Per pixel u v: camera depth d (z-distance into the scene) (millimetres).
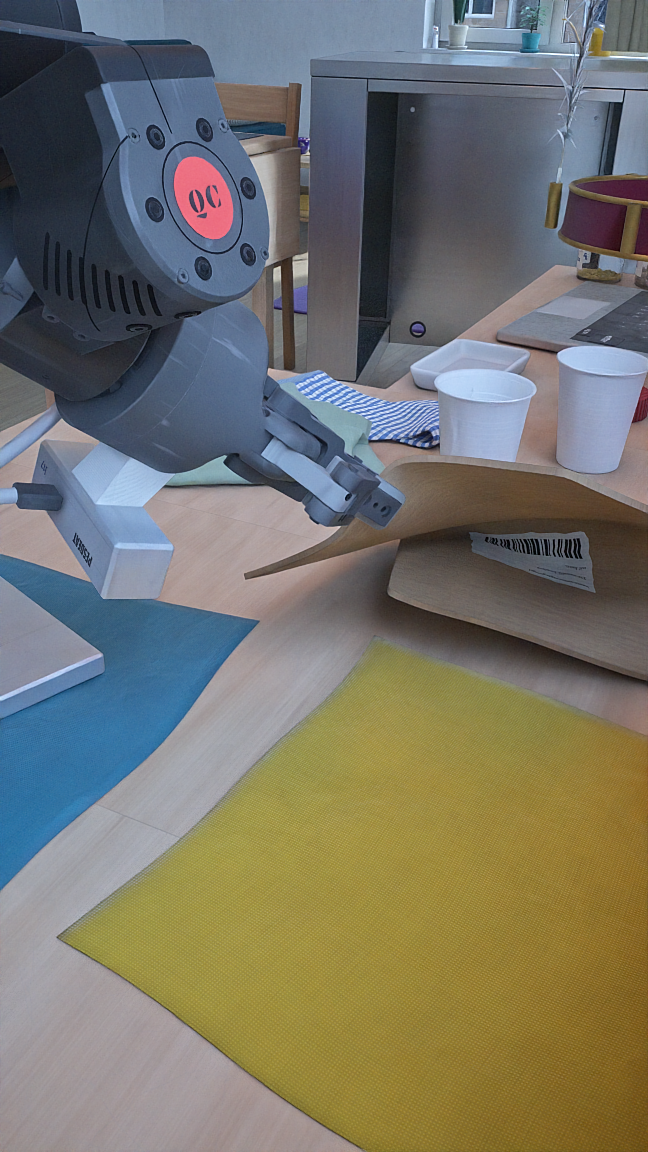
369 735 483
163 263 274
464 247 3173
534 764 467
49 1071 328
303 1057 334
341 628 567
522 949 375
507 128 2983
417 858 414
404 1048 338
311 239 2631
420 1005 353
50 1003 350
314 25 5867
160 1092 323
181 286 280
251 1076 328
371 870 407
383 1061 333
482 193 3085
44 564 622
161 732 480
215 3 6071
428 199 3126
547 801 446
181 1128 313
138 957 367
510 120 2971
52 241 287
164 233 275
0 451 396
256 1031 342
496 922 386
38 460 429
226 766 462
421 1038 341
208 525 674
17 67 315
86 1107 318
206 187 289
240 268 297
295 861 411
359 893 397
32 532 659
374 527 487
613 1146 310
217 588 602
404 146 3066
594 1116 318
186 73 287
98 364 343
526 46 5384
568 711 503
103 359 342
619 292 1335
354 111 2460
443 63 2393
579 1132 314
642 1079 330
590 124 2933
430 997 356
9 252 317
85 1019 345
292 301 3218
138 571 379
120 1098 321
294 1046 337
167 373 348
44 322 320
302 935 378
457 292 3245
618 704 511
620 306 1269
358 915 387
